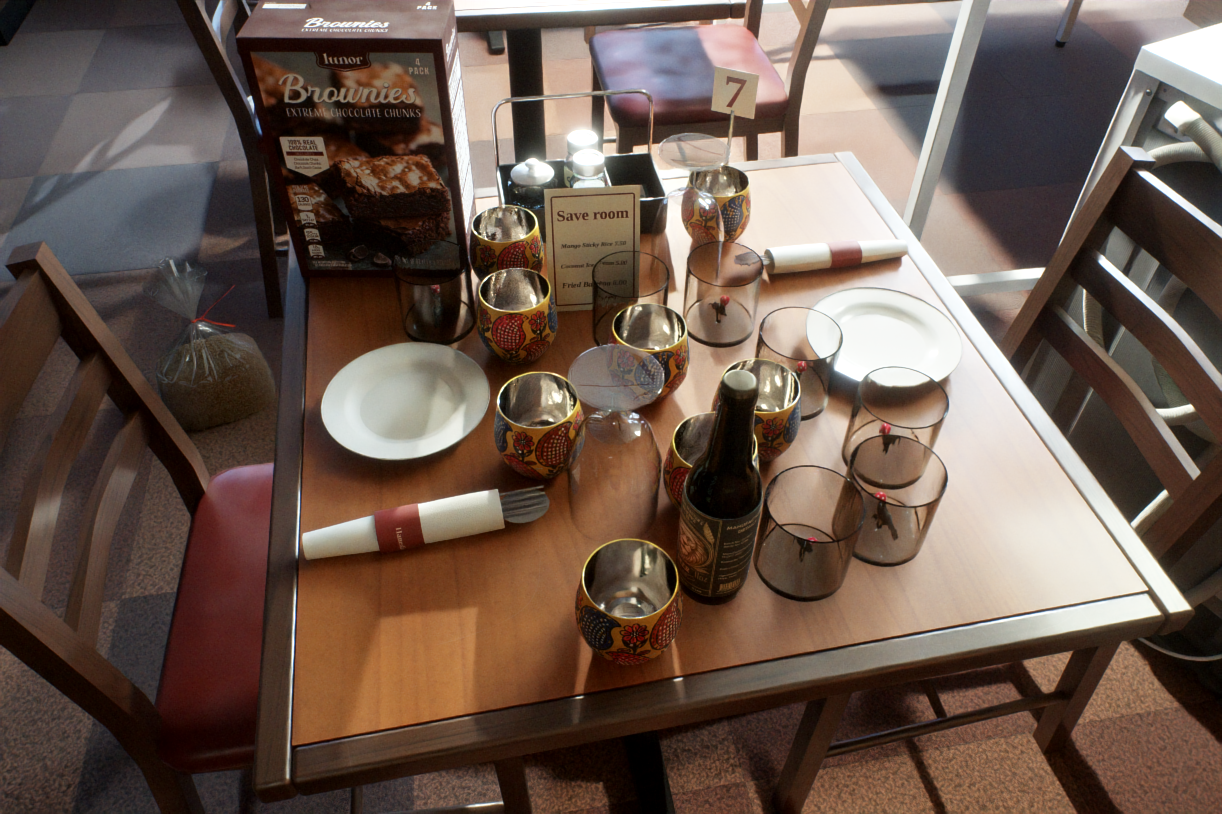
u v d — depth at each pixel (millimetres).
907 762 1448
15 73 3064
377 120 941
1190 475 1041
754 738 1473
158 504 1796
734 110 1124
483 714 704
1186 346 1058
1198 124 1183
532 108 2108
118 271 2316
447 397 930
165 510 1786
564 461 833
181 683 1034
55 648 843
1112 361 1174
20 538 856
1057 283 1228
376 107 931
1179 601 779
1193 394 1050
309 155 969
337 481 864
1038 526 834
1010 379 969
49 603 1638
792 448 898
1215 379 1020
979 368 981
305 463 879
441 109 933
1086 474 877
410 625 757
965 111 2934
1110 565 804
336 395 919
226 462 1873
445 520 802
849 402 943
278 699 710
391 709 705
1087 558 809
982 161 2721
